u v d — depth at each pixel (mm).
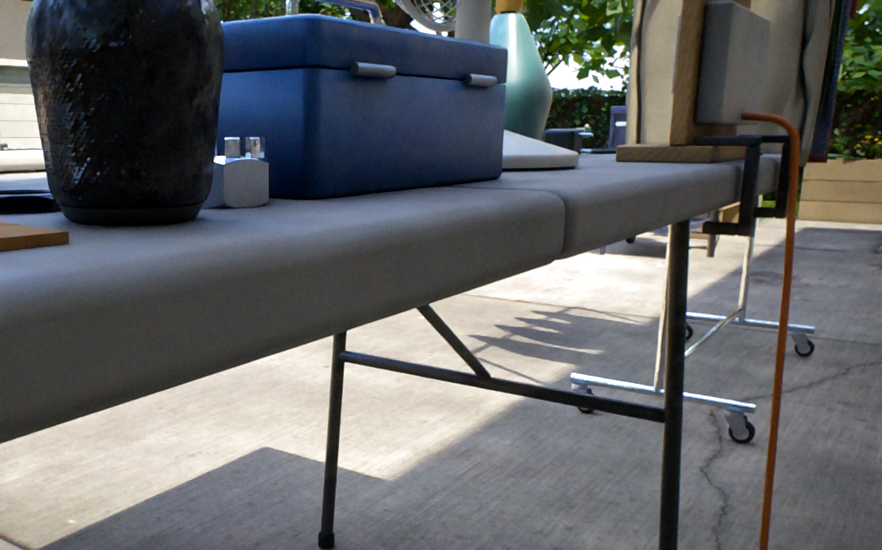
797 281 4487
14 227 302
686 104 920
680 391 1203
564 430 2291
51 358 231
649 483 1947
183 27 323
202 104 339
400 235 371
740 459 2085
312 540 1684
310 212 397
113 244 289
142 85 321
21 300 223
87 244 289
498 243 449
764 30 1040
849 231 6625
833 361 2952
